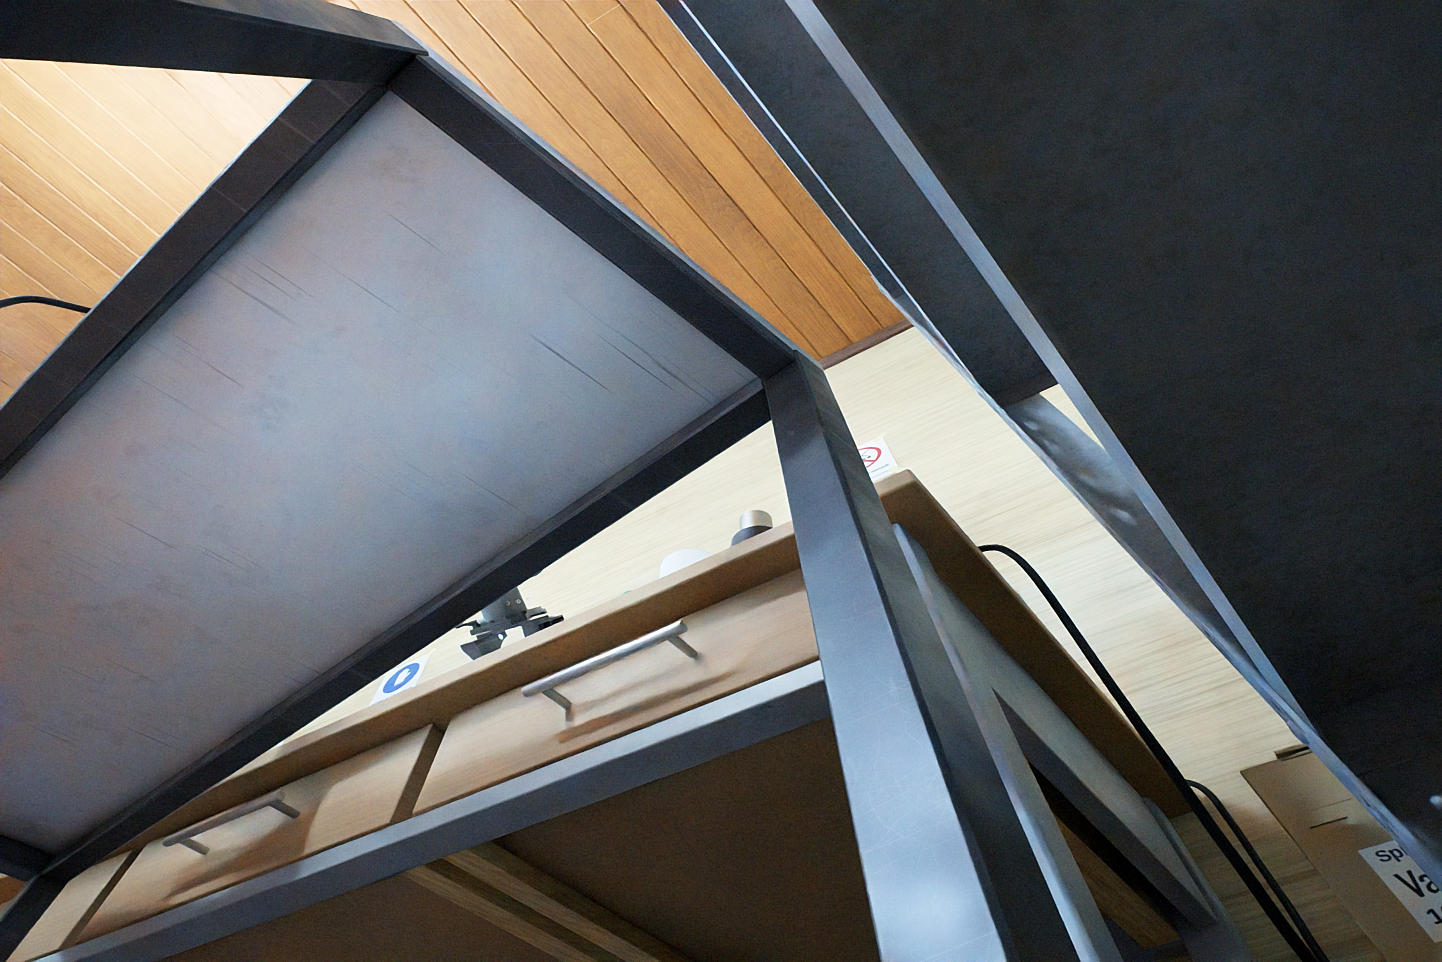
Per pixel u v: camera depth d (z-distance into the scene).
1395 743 0.289
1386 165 0.205
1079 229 0.213
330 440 0.519
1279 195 0.209
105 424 0.512
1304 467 0.252
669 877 0.681
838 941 0.736
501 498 0.544
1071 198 0.209
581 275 0.464
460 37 2.035
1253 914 0.719
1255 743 0.849
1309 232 0.214
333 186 0.437
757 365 0.468
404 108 0.416
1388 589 0.279
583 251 0.456
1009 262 0.218
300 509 0.547
